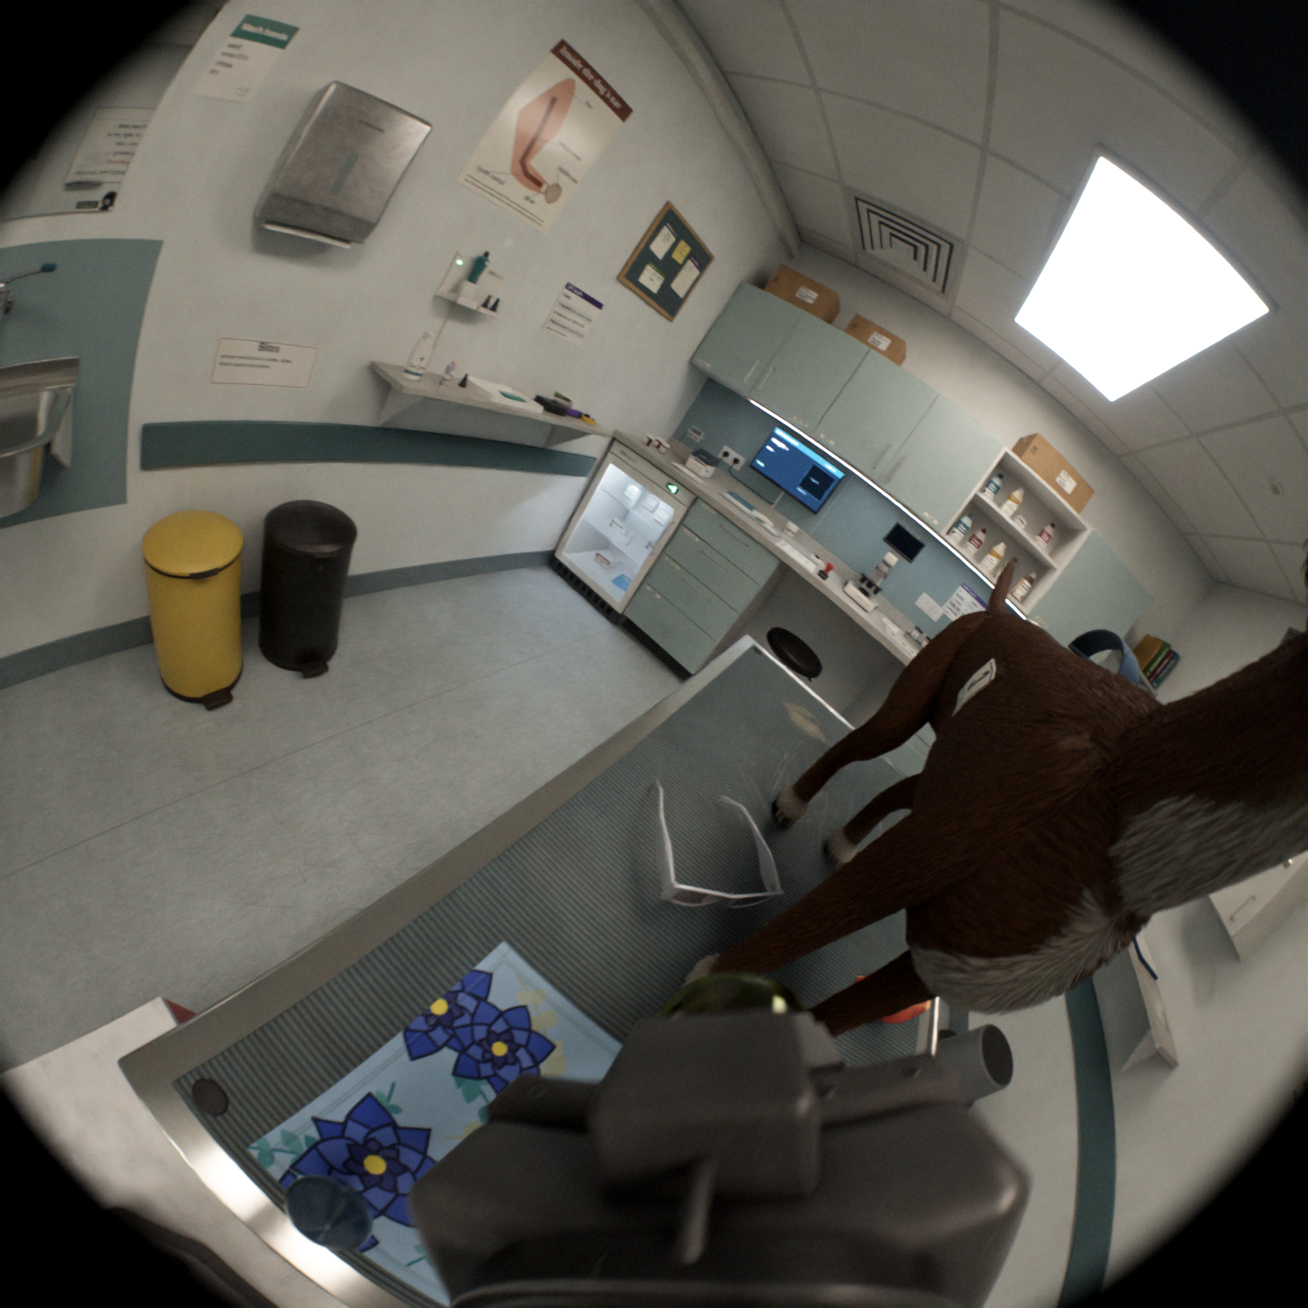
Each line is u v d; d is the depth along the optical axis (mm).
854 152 988
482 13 333
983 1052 858
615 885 394
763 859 480
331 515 1111
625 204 1184
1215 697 101
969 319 1643
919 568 2238
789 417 2087
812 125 944
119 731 670
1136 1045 511
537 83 613
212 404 712
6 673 388
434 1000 235
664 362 2105
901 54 409
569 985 295
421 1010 224
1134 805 123
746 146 1169
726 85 884
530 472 1981
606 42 566
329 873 862
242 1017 147
